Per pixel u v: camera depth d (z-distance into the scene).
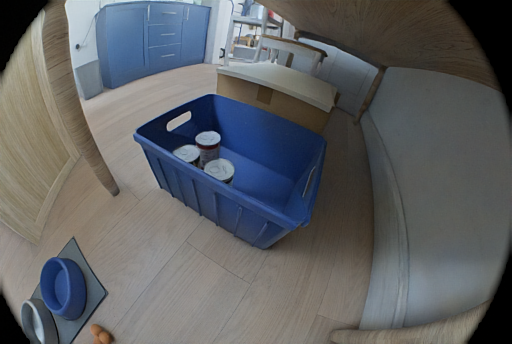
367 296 0.310
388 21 0.154
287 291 0.320
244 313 0.275
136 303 0.232
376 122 0.890
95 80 0.762
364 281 0.345
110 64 0.763
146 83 1.041
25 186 0.153
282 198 0.494
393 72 0.713
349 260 0.389
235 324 0.255
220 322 0.253
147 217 0.374
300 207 0.296
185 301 0.269
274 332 0.251
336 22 0.379
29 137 0.153
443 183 0.219
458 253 0.106
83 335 0.114
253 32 2.562
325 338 0.239
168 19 0.893
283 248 0.393
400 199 0.399
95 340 0.114
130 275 0.269
